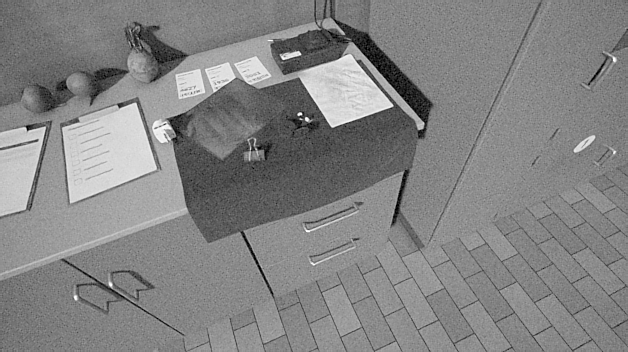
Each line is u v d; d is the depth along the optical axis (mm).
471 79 936
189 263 1009
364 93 1013
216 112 996
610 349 1398
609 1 739
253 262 1162
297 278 1420
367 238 1396
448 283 1591
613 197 1817
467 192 1236
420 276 1618
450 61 990
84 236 775
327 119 956
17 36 955
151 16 1049
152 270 960
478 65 895
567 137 1220
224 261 1080
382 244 1514
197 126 965
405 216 1688
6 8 901
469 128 1014
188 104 1028
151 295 1059
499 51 817
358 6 1300
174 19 1081
